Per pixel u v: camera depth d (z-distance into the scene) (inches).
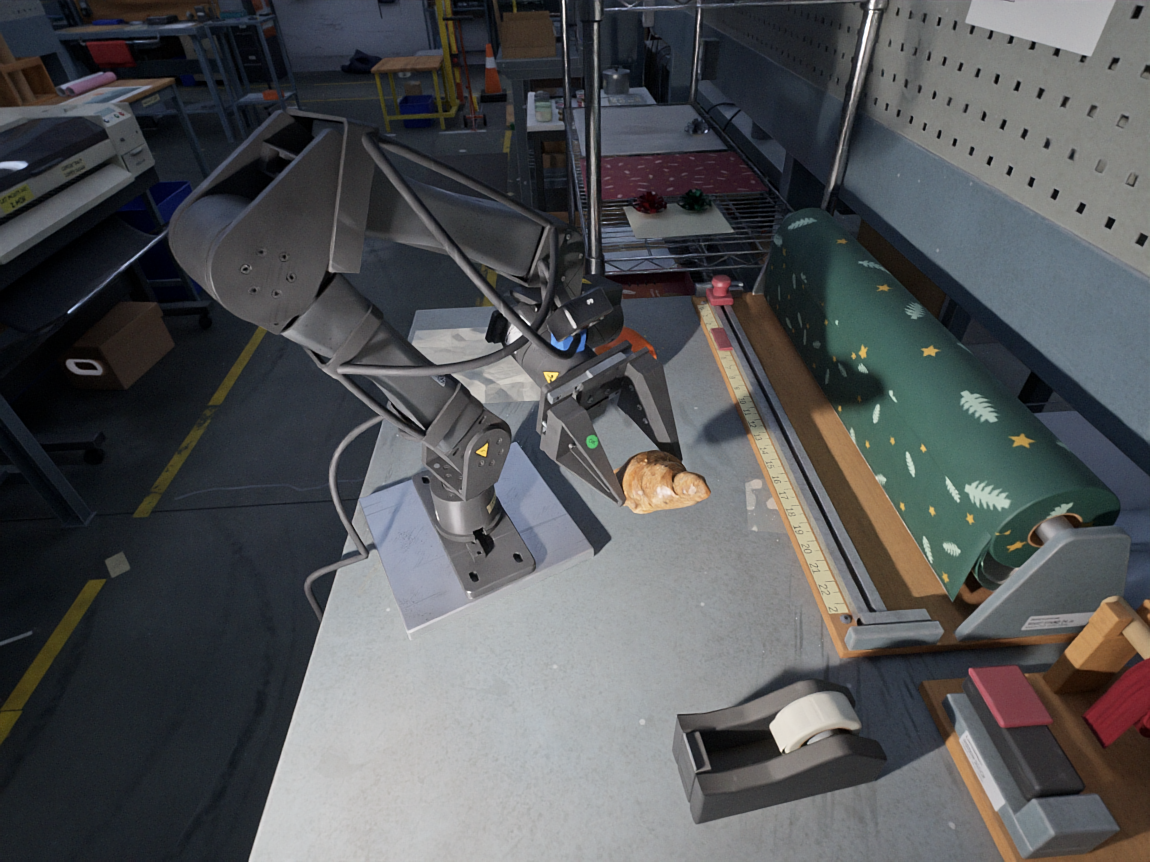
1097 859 16.52
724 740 18.63
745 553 25.48
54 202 79.81
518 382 35.40
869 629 21.14
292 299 15.32
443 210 17.51
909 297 28.50
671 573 24.81
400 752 19.72
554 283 18.96
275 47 299.88
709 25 72.45
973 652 21.81
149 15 205.62
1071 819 15.62
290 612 65.44
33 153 76.98
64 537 74.58
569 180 84.43
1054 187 24.35
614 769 19.14
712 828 17.83
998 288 27.70
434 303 118.28
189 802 51.36
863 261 31.37
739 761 18.70
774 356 35.94
